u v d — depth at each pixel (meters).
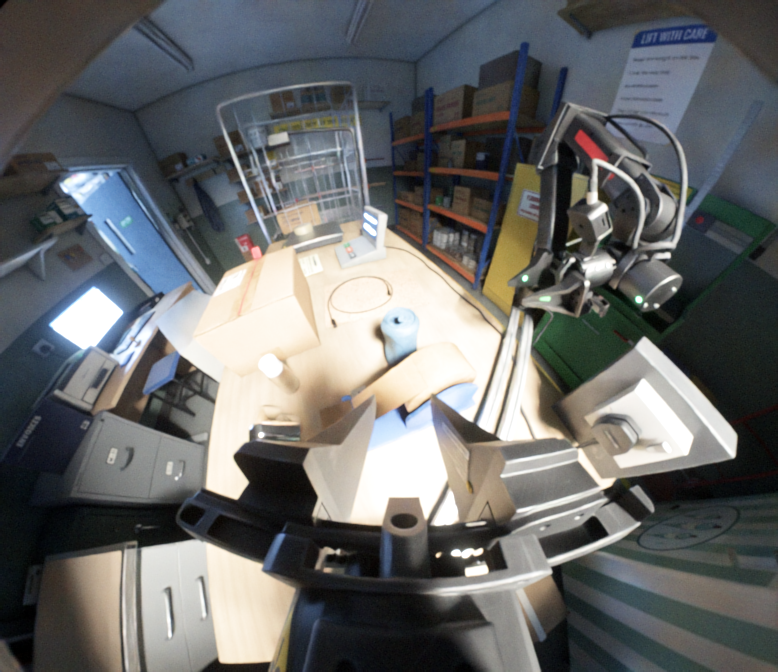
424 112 1.354
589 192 0.129
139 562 0.184
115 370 0.586
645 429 0.120
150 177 1.048
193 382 1.375
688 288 0.507
